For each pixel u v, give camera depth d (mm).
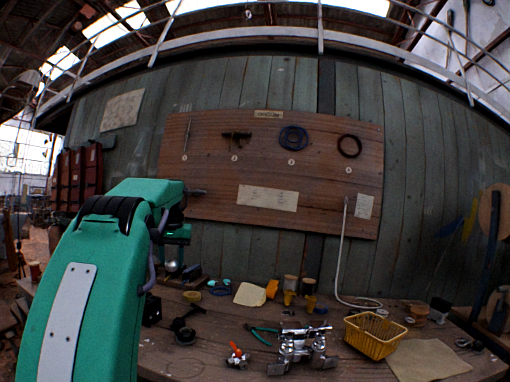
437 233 915
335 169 939
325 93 907
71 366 69
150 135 1054
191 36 902
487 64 870
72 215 1217
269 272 1062
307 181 964
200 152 1010
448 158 848
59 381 58
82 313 93
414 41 2127
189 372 384
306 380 401
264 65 922
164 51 3571
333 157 933
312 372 429
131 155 1086
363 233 958
